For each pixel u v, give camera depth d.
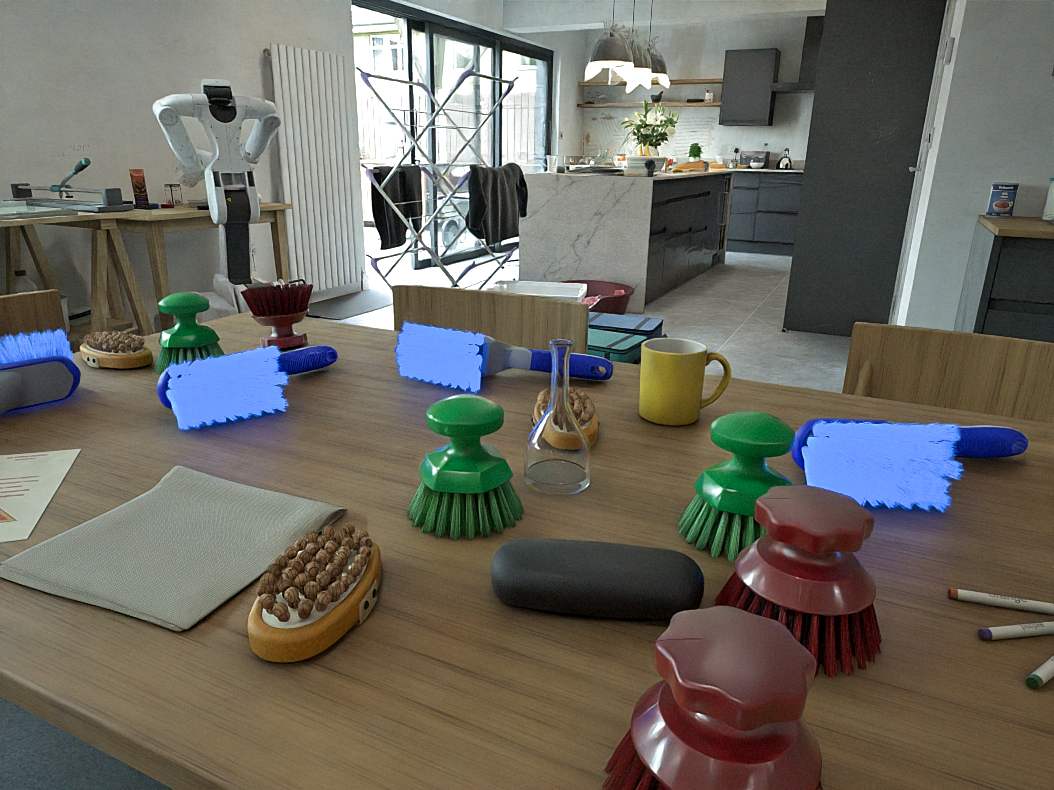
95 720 0.435
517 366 1.094
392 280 6.244
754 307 5.384
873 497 0.708
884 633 0.524
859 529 0.472
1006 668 0.490
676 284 6.092
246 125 4.515
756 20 8.085
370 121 10.634
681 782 0.340
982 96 2.413
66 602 0.544
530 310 1.431
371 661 0.487
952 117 2.465
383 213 3.592
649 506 0.706
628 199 4.908
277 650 0.474
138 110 3.863
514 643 0.507
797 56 8.011
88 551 0.604
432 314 1.520
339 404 0.972
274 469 0.773
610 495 0.727
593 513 0.690
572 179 5.039
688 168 6.465
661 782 0.346
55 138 3.506
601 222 5.036
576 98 8.964
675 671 0.341
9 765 0.758
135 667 0.477
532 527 0.663
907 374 1.236
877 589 0.577
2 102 3.276
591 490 0.737
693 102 8.400
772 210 8.016
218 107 3.359
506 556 0.544
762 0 6.080
